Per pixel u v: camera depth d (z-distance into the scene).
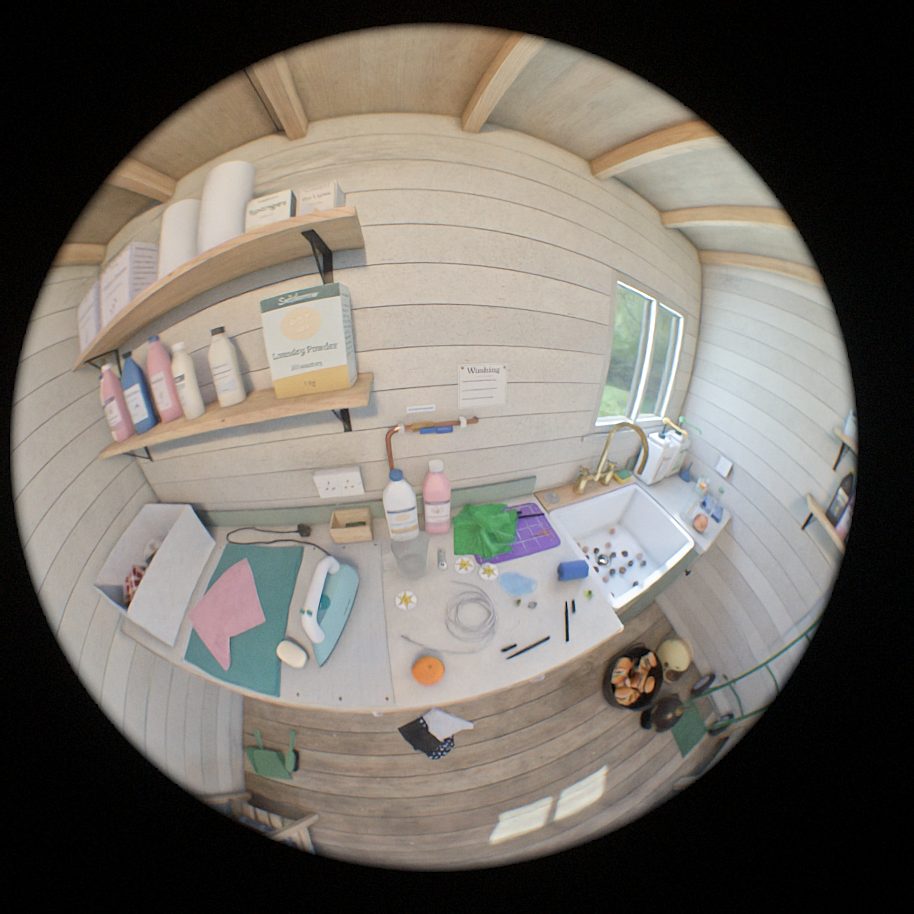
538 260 0.489
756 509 0.398
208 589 0.452
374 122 0.199
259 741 0.319
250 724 0.413
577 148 0.236
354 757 0.432
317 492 0.727
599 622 0.419
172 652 0.217
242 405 0.419
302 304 0.349
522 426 0.749
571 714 0.575
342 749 0.463
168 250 0.169
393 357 0.572
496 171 0.334
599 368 0.691
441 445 0.727
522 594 0.539
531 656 0.386
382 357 0.566
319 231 0.278
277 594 0.506
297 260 0.395
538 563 0.620
